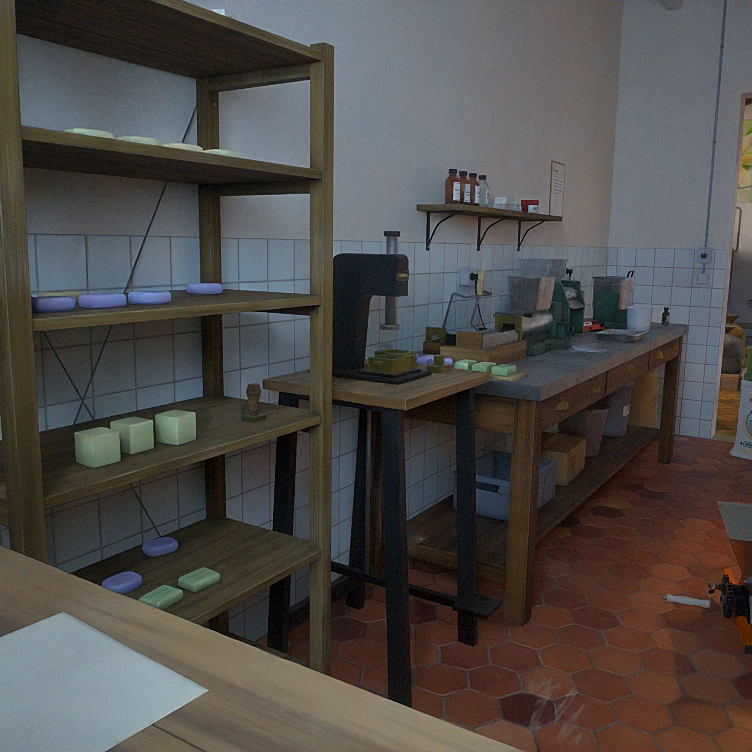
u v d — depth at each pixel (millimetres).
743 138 10203
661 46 5003
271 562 1871
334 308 2262
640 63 5089
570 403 2761
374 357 2199
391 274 2138
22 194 1153
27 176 1614
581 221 4812
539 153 4084
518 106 3781
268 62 1766
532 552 2568
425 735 626
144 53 1693
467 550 2399
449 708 2109
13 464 1202
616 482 4188
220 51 1669
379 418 2773
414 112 2938
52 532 1762
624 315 4100
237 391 2251
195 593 1697
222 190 1965
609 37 4915
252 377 2302
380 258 2150
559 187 4385
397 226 2921
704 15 4837
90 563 1862
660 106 5059
